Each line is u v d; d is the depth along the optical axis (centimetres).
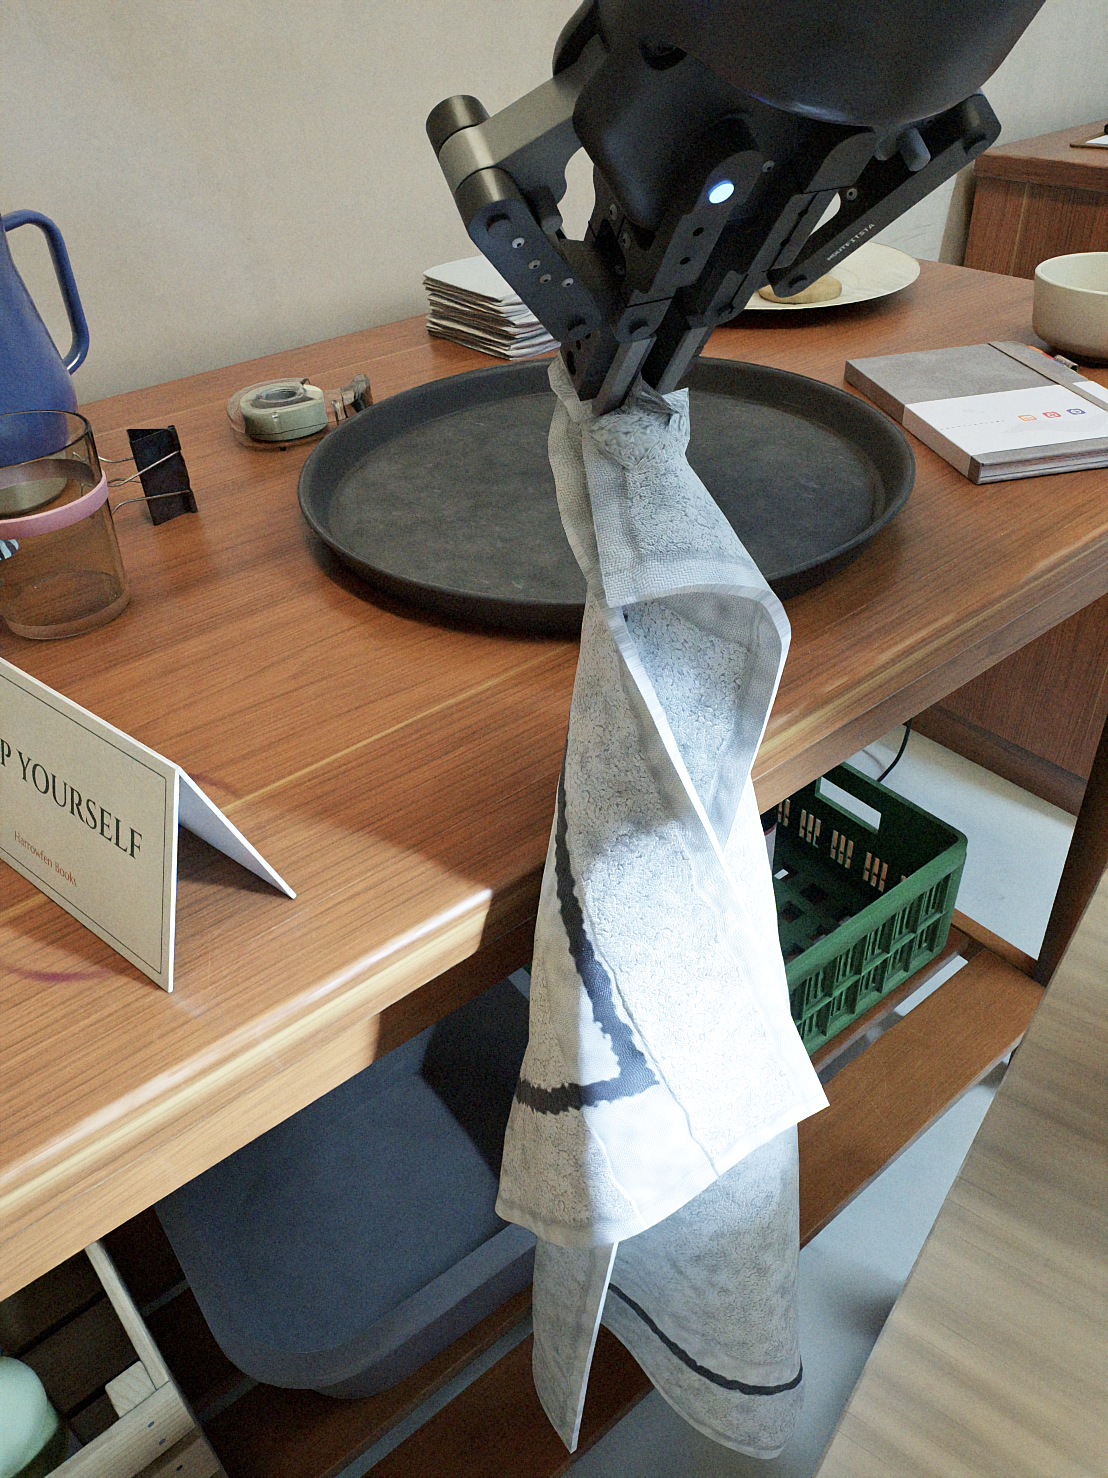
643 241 23.7
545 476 65.0
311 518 57.4
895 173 24.4
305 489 60.6
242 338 88.3
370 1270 93.4
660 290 23.9
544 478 64.8
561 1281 52.4
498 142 20.1
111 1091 32.0
